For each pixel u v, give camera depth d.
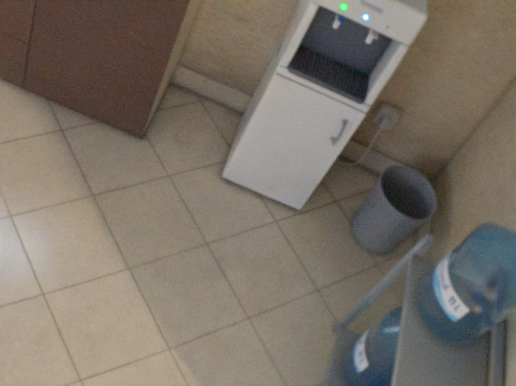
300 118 2.225
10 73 2.483
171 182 2.507
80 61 2.327
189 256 2.327
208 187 2.531
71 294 2.140
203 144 2.657
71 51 2.308
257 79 2.677
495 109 2.345
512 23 2.113
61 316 2.085
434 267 1.858
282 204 2.560
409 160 2.690
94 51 2.274
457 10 2.163
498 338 1.655
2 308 2.055
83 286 2.167
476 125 2.453
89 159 2.488
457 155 2.554
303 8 2.046
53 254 2.214
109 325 2.103
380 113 2.532
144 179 2.488
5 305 2.065
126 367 2.027
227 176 2.533
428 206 2.416
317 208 2.587
